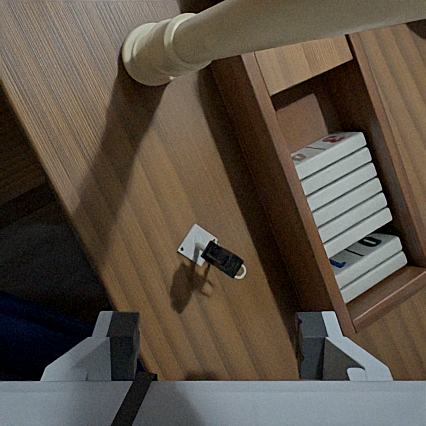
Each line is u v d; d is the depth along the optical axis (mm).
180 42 216
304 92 316
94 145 274
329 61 283
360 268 299
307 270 288
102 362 197
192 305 292
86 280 993
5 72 259
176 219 290
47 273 968
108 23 278
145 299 282
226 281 300
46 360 756
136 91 283
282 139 269
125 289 278
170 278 288
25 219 956
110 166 277
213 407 157
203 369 293
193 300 292
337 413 156
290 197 273
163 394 162
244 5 162
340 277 294
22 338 745
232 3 172
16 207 951
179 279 289
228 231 301
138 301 281
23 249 954
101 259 274
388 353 340
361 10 117
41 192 967
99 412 155
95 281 999
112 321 208
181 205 291
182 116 292
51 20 268
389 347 341
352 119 311
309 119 317
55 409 156
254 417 154
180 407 157
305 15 134
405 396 163
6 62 259
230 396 161
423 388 166
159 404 158
